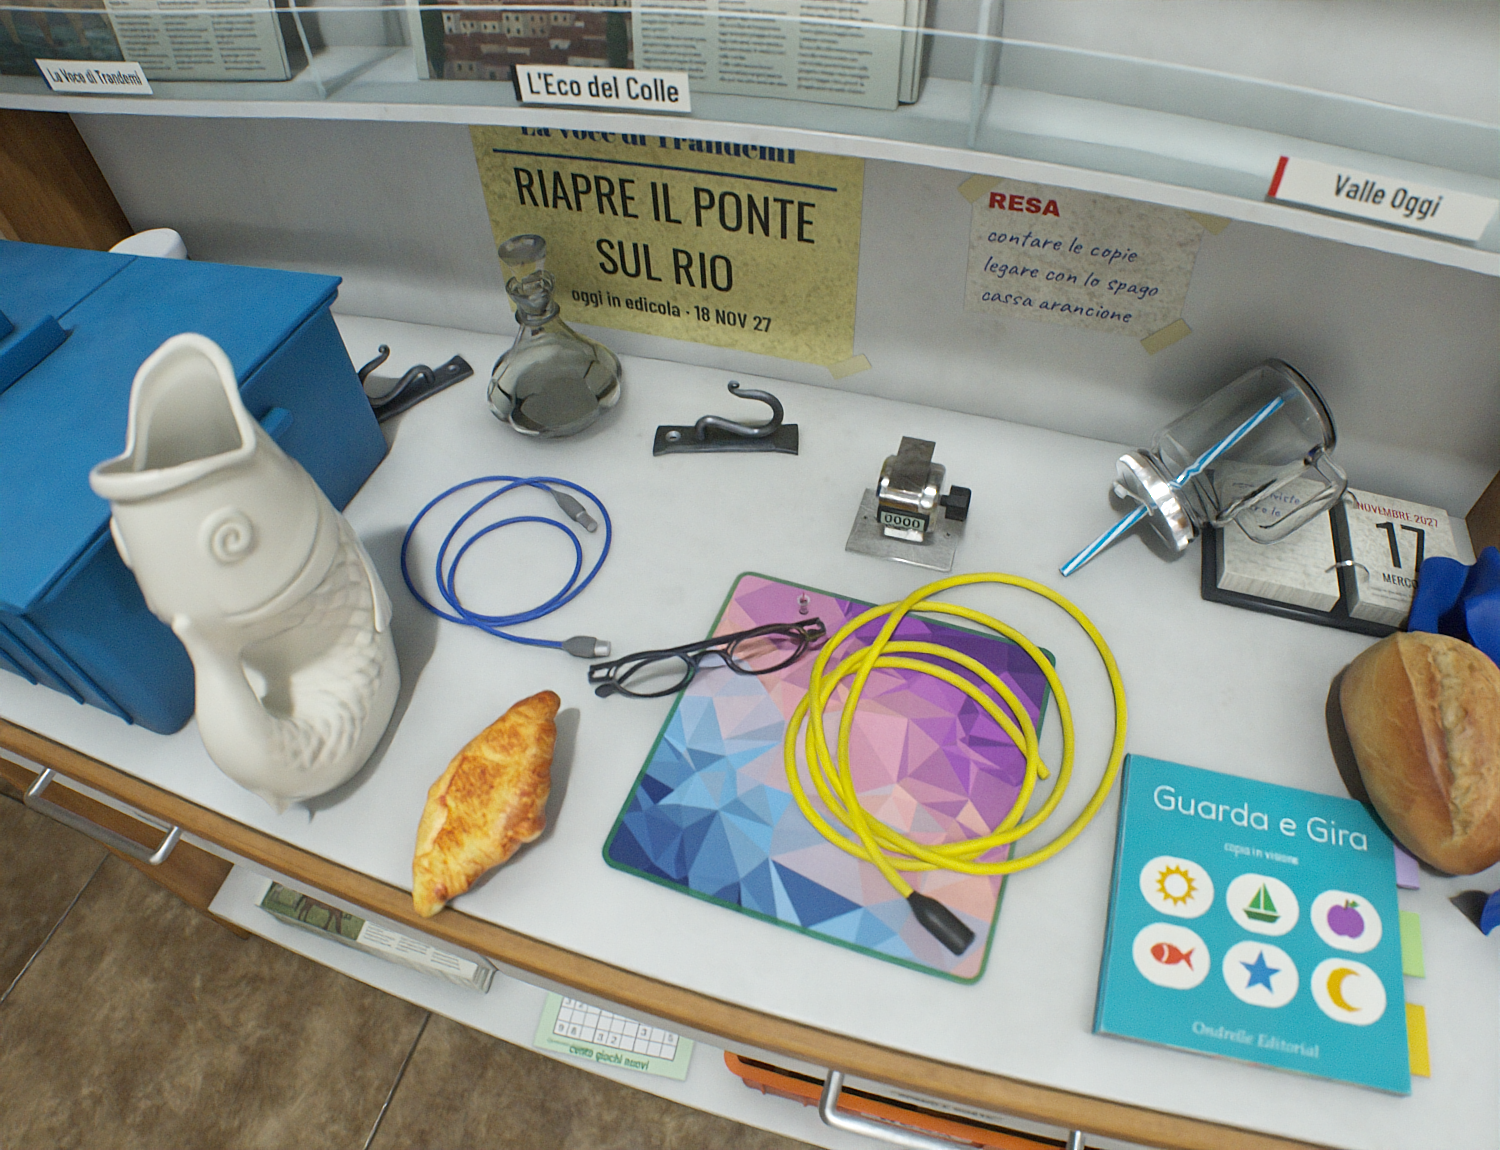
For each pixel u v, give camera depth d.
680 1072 0.978
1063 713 0.527
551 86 0.484
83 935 1.177
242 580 0.390
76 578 0.434
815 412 0.711
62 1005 1.112
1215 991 0.416
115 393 0.507
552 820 0.495
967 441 0.687
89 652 0.453
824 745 0.510
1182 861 0.461
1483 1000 0.410
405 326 0.803
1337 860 0.456
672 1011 0.429
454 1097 1.060
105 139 0.730
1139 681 0.547
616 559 0.617
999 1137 0.805
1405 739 0.437
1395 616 0.551
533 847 0.484
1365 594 0.555
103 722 0.532
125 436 0.479
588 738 0.528
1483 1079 0.386
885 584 0.600
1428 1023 0.405
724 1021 0.424
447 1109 1.050
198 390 0.402
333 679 0.475
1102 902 0.458
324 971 1.161
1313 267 0.531
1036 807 0.495
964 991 0.431
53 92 0.587
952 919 0.440
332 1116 1.037
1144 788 0.490
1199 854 0.463
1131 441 0.679
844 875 0.470
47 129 0.705
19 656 0.507
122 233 0.803
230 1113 1.033
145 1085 1.050
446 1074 1.078
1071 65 0.488
